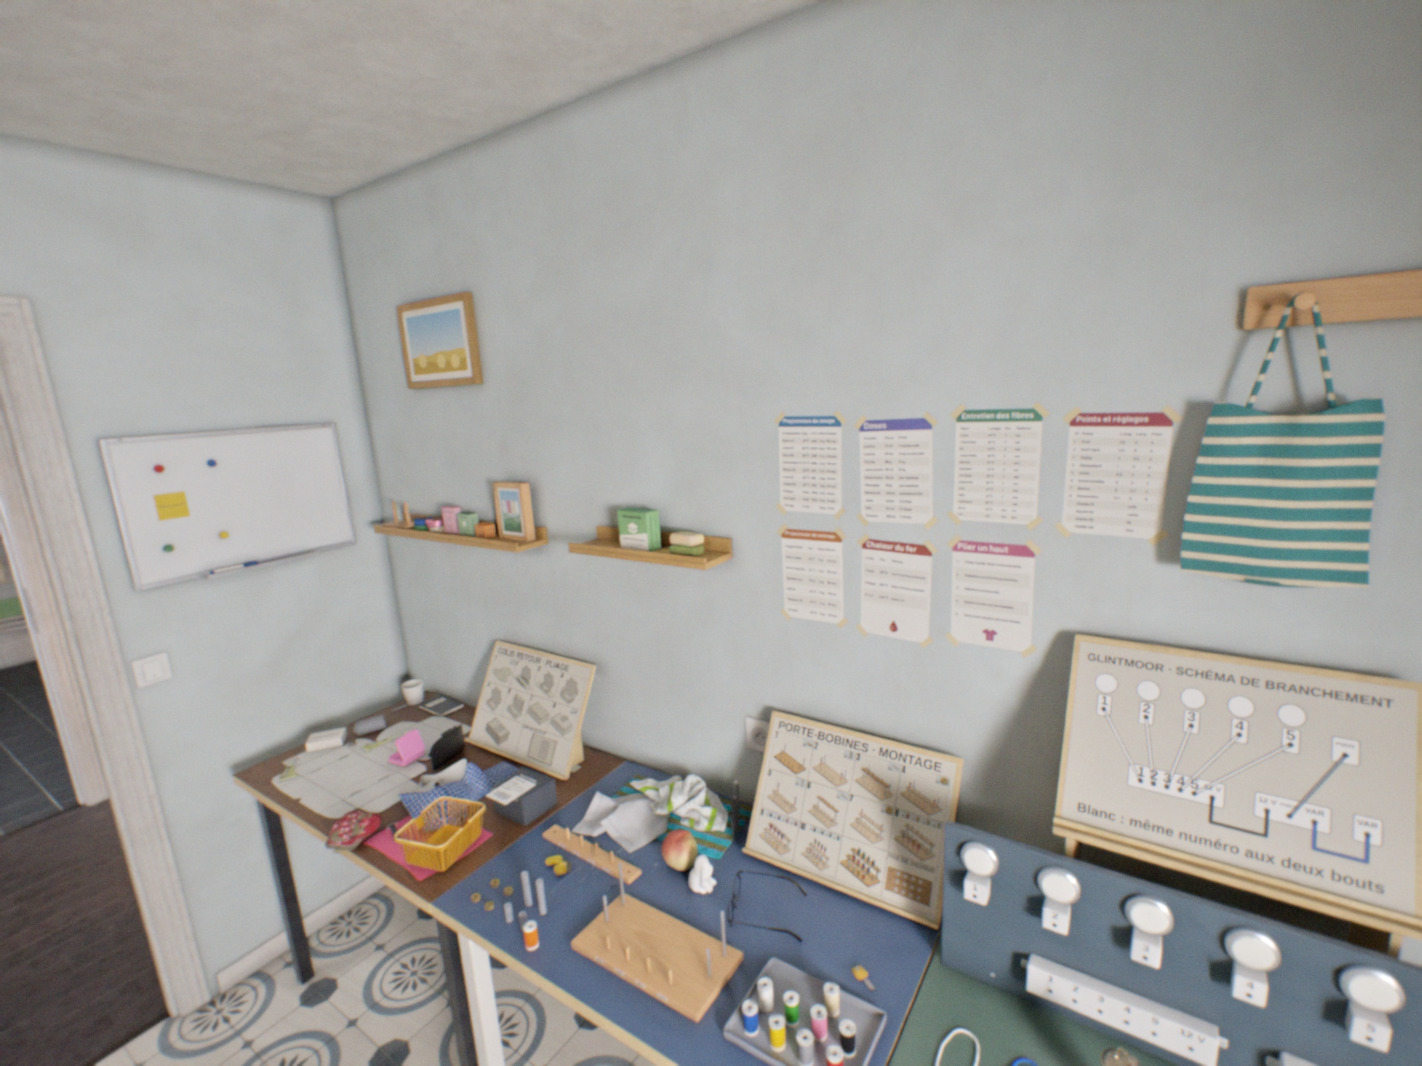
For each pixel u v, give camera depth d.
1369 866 0.917
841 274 1.319
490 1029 1.516
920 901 1.316
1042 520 1.206
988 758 1.355
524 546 1.900
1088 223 1.077
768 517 1.530
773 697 1.628
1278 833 0.973
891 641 1.422
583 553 1.727
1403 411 0.920
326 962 2.227
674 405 1.613
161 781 1.966
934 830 1.338
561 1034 1.930
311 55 1.327
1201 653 1.080
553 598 2.014
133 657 1.890
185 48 1.277
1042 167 1.096
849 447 1.384
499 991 2.082
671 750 1.864
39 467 1.695
